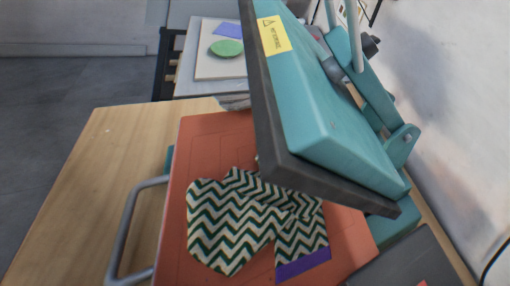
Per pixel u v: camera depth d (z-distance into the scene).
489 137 0.517
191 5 1.042
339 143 0.205
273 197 0.397
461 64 0.595
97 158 0.442
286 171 0.163
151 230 0.385
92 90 1.305
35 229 0.344
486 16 0.562
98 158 0.443
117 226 0.375
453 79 0.607
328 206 0.423
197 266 0.305
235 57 0.807
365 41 0.390
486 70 0.543
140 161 0.462
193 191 0.360
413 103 0.699
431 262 0.361
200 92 0.650
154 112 0.556
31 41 1.331
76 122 1.142
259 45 0.275
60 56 1.413
